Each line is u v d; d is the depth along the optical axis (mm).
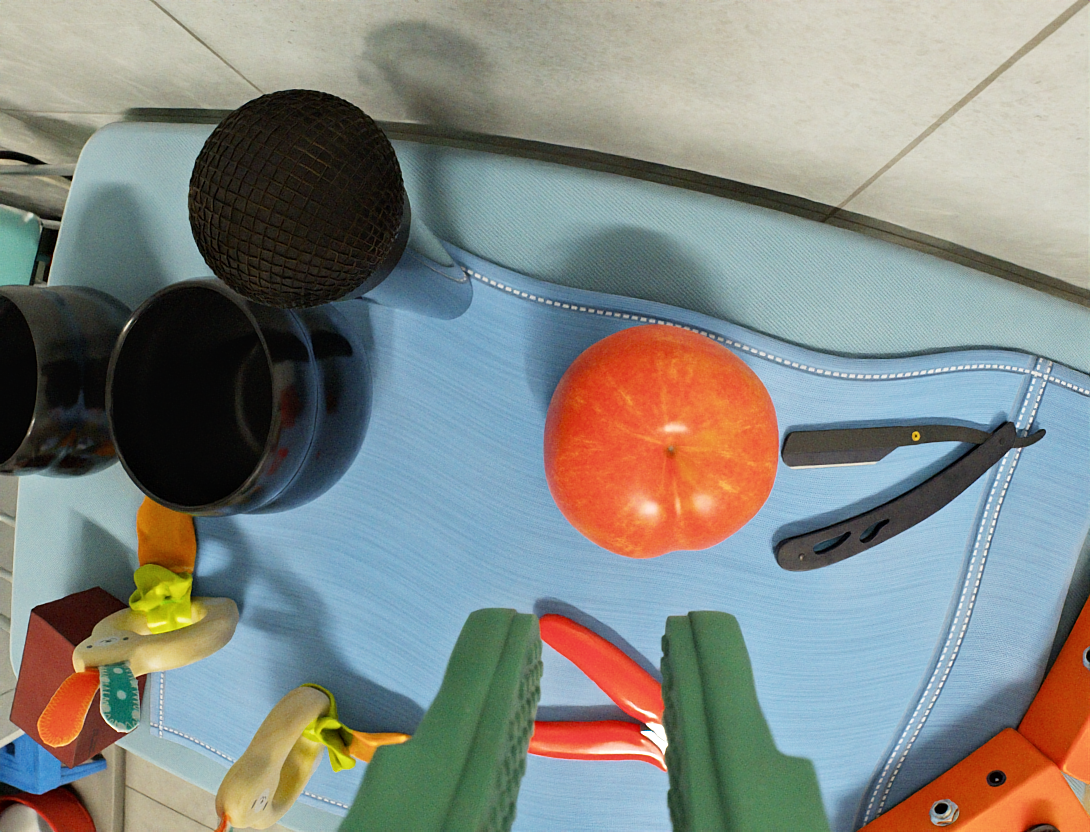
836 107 187
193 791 1208
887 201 250
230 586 282
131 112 334
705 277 258
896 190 235
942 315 245
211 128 289
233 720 281
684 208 259
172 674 286
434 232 272
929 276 246
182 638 224
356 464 274
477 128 291
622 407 187
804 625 251
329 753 254
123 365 200
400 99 270
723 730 62
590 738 250
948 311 245
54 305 216
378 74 245
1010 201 205
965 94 152
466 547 268
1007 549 238
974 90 148
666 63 192
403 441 271
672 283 260
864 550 240
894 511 239
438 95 259
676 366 188
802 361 250
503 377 265
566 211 265
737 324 257
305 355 200
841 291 251
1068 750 204
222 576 282
